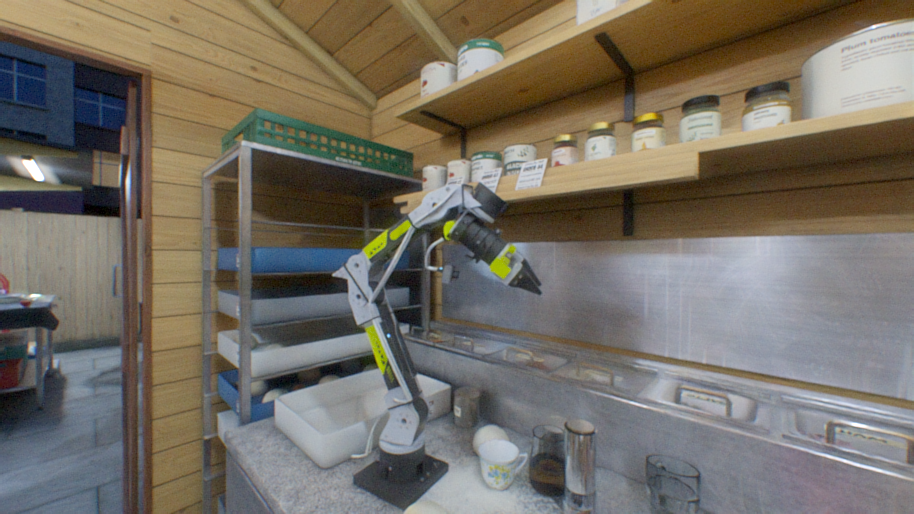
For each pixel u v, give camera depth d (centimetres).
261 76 145.4
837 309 69.4
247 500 76.1
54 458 228.2
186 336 127.9
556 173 83.5
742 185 79.9
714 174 80.7
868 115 50.0
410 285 155.5
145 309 119.2
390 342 69.3
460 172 119.1
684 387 67.1
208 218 127.9
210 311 126.9
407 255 143.0
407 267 143.1
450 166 120.9
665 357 90.7
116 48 113.4
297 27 151.3
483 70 98.9
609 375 83.2
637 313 94.8
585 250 104.7
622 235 98.0
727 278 81.4
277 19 145.2
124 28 114.8
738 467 59.6
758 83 77.9
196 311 130.0
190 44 127.7
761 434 58.5
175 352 125.6
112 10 112.7
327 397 103.9
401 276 160.0
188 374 128.4
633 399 72.6
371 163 130.3
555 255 111.4
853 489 50.6
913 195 63.3
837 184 69.7
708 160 69.1
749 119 67.0
